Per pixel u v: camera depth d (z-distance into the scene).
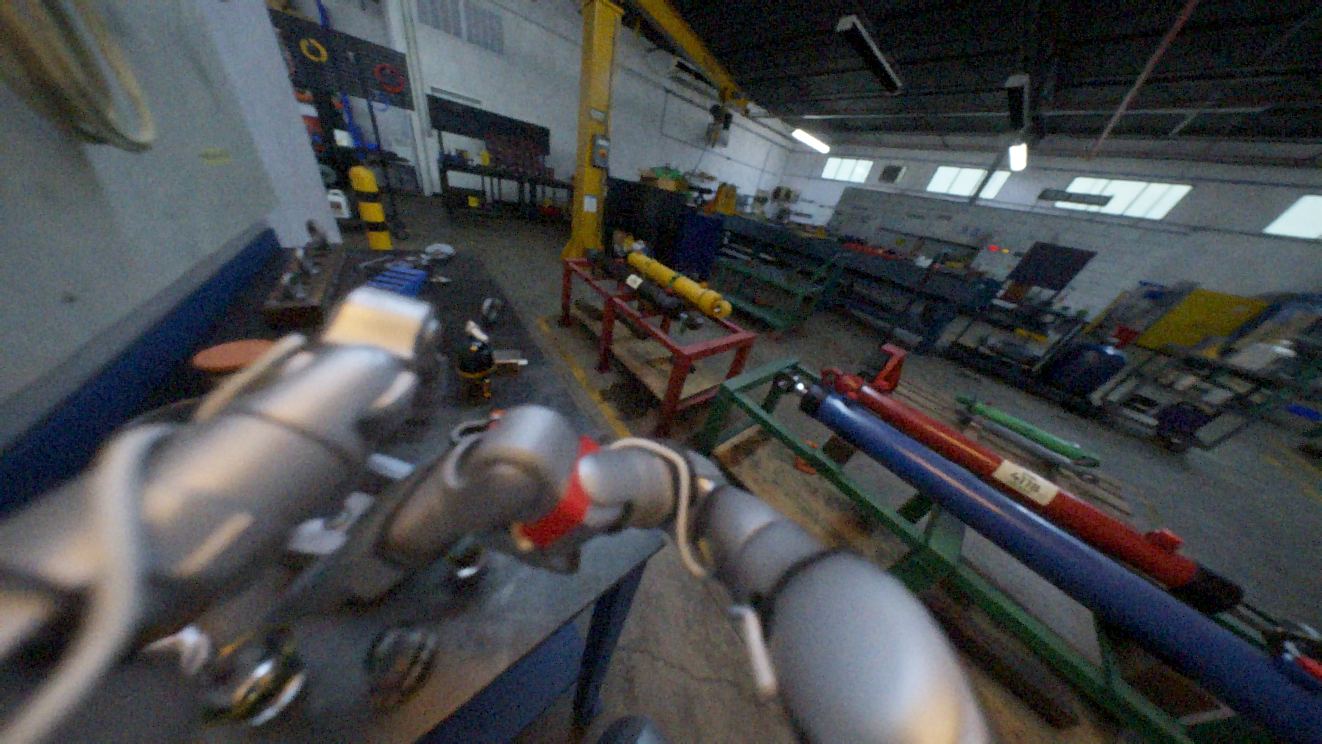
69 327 0.310
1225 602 0.637
